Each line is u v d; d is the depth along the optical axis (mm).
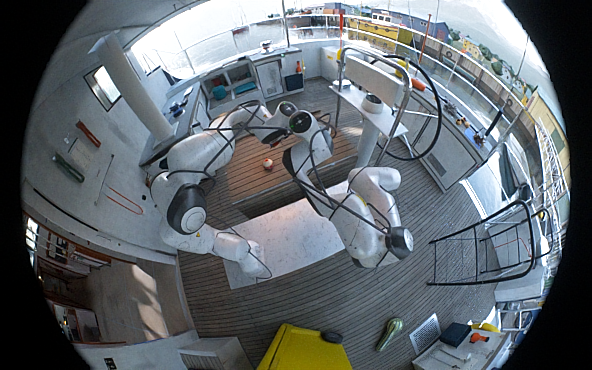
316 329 1046
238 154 1200
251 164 1129
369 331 948
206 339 940
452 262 1078
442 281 1010
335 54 2400
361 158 1415
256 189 1017
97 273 1165
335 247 821
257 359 874
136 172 1235
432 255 1201
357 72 775
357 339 923
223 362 611
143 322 917
